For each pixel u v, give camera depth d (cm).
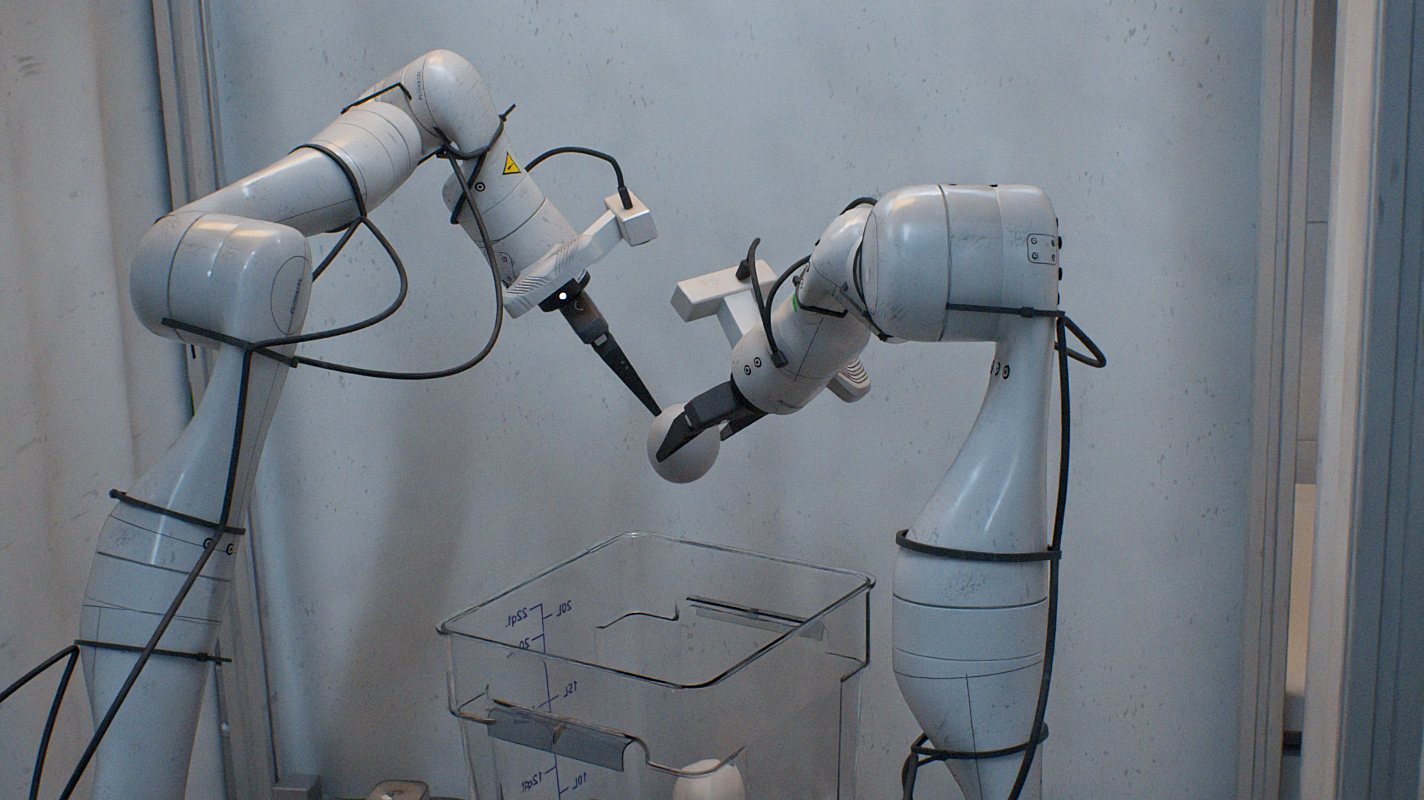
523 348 193.6
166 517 128.8
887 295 112.7
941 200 113.1
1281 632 181.2
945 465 190.6
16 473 166.3
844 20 179.9
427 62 156.7
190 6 184.9
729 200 186.0
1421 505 100.9
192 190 190.8
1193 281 179.5
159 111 190.6
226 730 223.8
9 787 166.4
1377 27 97.7
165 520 128.8
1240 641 185.9
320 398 199.4
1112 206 180.2
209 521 129.5
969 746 114.8
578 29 185.3
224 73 192.6
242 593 200.3
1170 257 178.9
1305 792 172.0
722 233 187.2
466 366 146.7
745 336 159.1
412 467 201.0
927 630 114.7
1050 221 113.3
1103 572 189.7
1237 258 179.5
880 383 188.5
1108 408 185.3
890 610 194.4
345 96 192.2
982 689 114.1
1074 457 187.6
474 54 186.6
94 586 129.6
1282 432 176.4
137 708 127.8
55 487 176.5
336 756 209.9
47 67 173.1
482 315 192.9
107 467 184.1
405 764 210.1
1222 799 192.9
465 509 199.4
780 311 154.1
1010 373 114.4
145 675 128.1
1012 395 114.1
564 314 164.8
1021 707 115.1
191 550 129.3
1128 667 190.7
